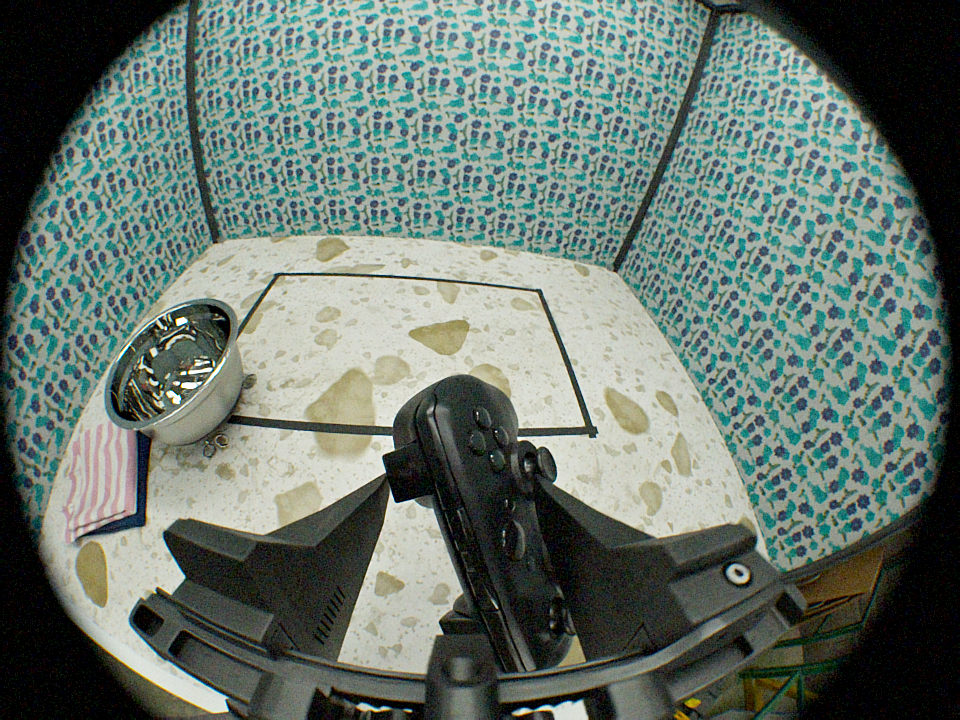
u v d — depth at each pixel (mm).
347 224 716
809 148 205
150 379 277
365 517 88
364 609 234
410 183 655
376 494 98
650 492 384
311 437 354
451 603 257
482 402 126
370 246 715
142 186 300
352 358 457
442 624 91
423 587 264
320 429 365
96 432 216
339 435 366
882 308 149
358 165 597
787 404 339
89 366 251
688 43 320
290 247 665
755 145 323
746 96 287
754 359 419
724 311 492
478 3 314
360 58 390
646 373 570
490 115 537
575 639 239
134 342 243
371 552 91
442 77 456
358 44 361
